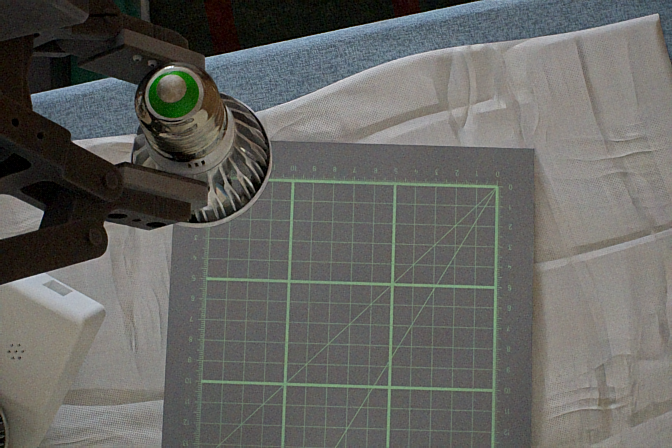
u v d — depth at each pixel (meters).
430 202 0.757
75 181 0.443
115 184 0.453
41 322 0.700
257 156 0.510
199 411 0.739
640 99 0.769
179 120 0.466
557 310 0.750
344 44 0.777
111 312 0.752
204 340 0.745
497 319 0.746
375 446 0.735
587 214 0.758
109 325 0.751
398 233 0.754
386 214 0.756
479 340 0.744
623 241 0.756
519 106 0.769
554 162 0.764
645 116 0.767
